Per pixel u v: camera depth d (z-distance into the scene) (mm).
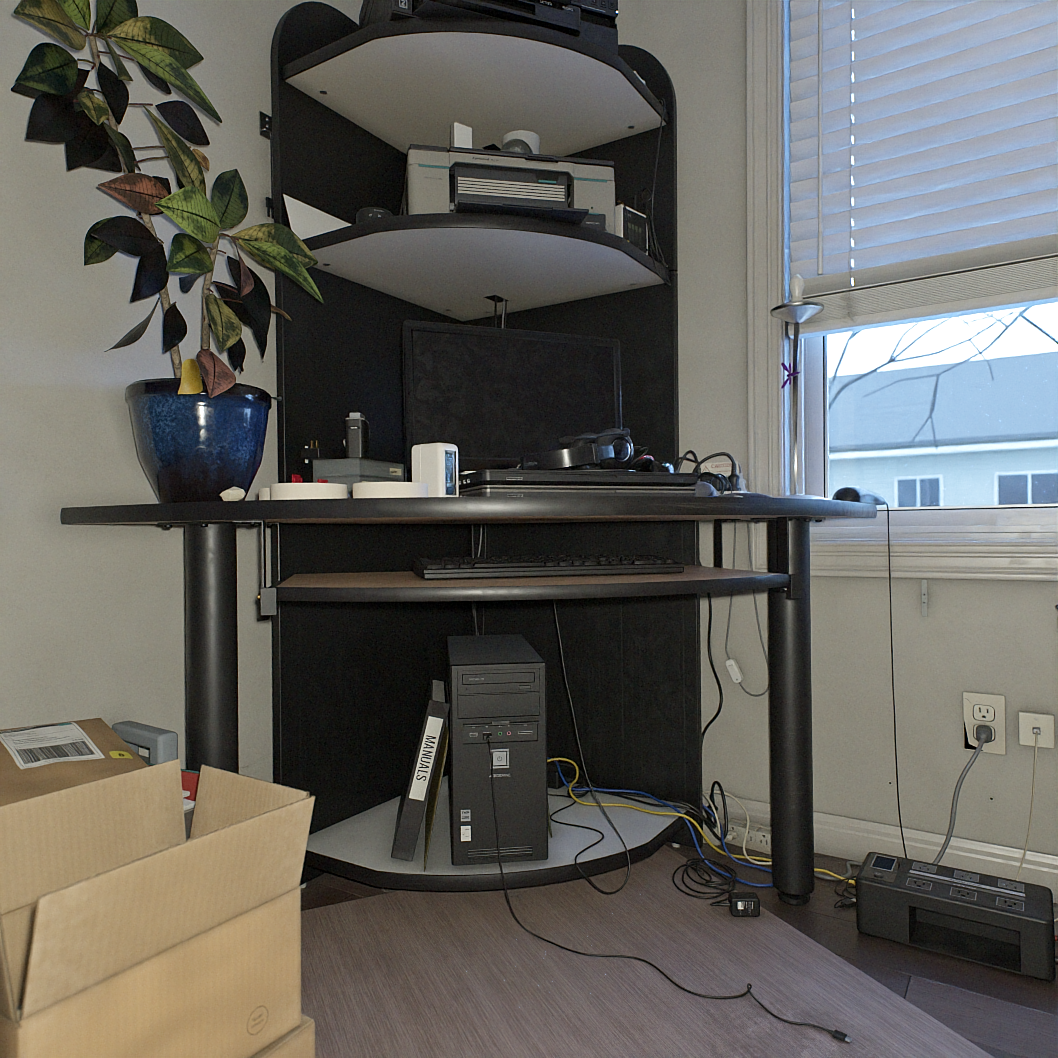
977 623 1563
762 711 1789
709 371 1848
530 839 1425
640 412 1852
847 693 1692
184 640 1513
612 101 1712
